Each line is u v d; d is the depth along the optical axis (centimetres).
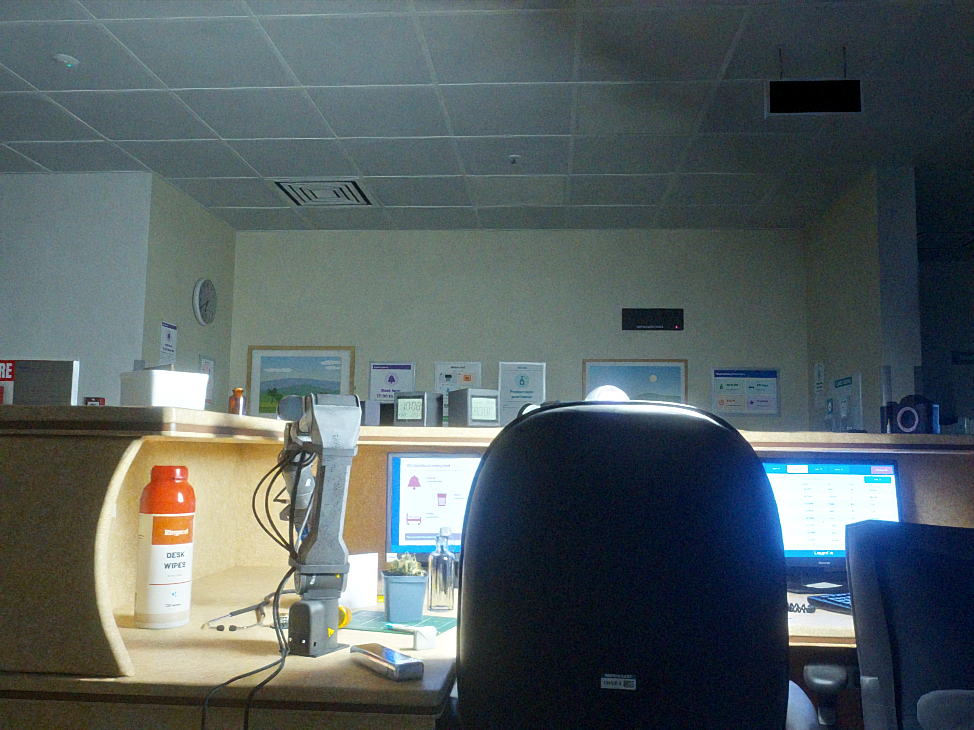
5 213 489.5
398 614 165.8
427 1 297.0
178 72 356.3
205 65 349.4
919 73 346.4
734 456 120.5
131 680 123.0
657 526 120.7
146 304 479.8
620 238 593.0
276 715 121.6
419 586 166.6
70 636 125.1
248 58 342.5
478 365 590.1
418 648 143.3
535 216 564.1
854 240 486.9
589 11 301.3
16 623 125.9
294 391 598.0
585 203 533.1
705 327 582.2
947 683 146.6
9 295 484.0
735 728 123.6
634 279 589.3
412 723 120.1
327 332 601.5
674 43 324.5
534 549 124.0
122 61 346.9
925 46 323.7
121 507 181.2
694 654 121.3
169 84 368.2
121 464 127.5
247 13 306.5
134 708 123.3
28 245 486.4
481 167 468.9
